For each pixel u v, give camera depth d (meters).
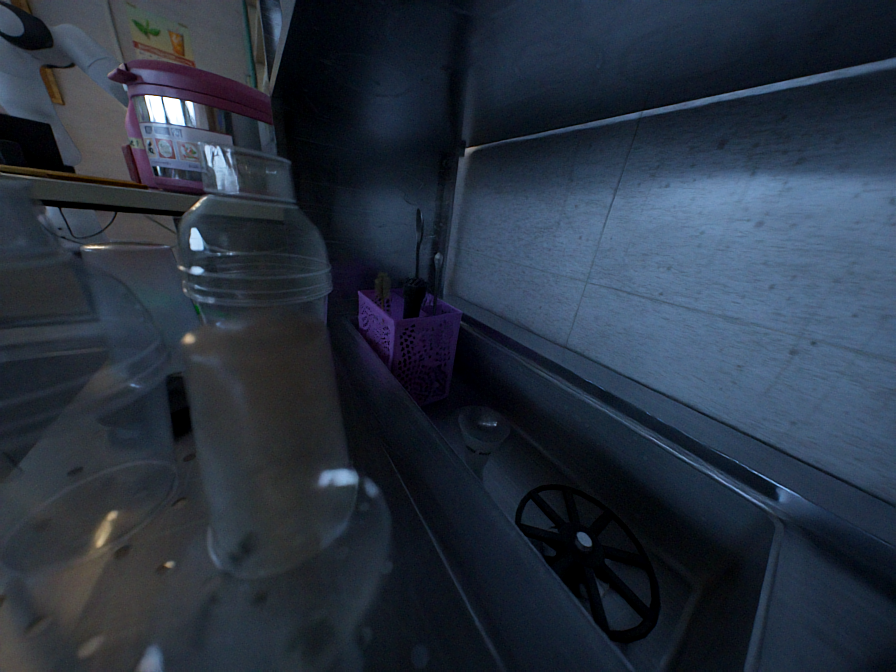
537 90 0.264
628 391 0.297
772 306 0.233
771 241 0.229
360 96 0.330
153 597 0.117
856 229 0.196
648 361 0.316
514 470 0.329
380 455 0.199
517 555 0.152
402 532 0.152
